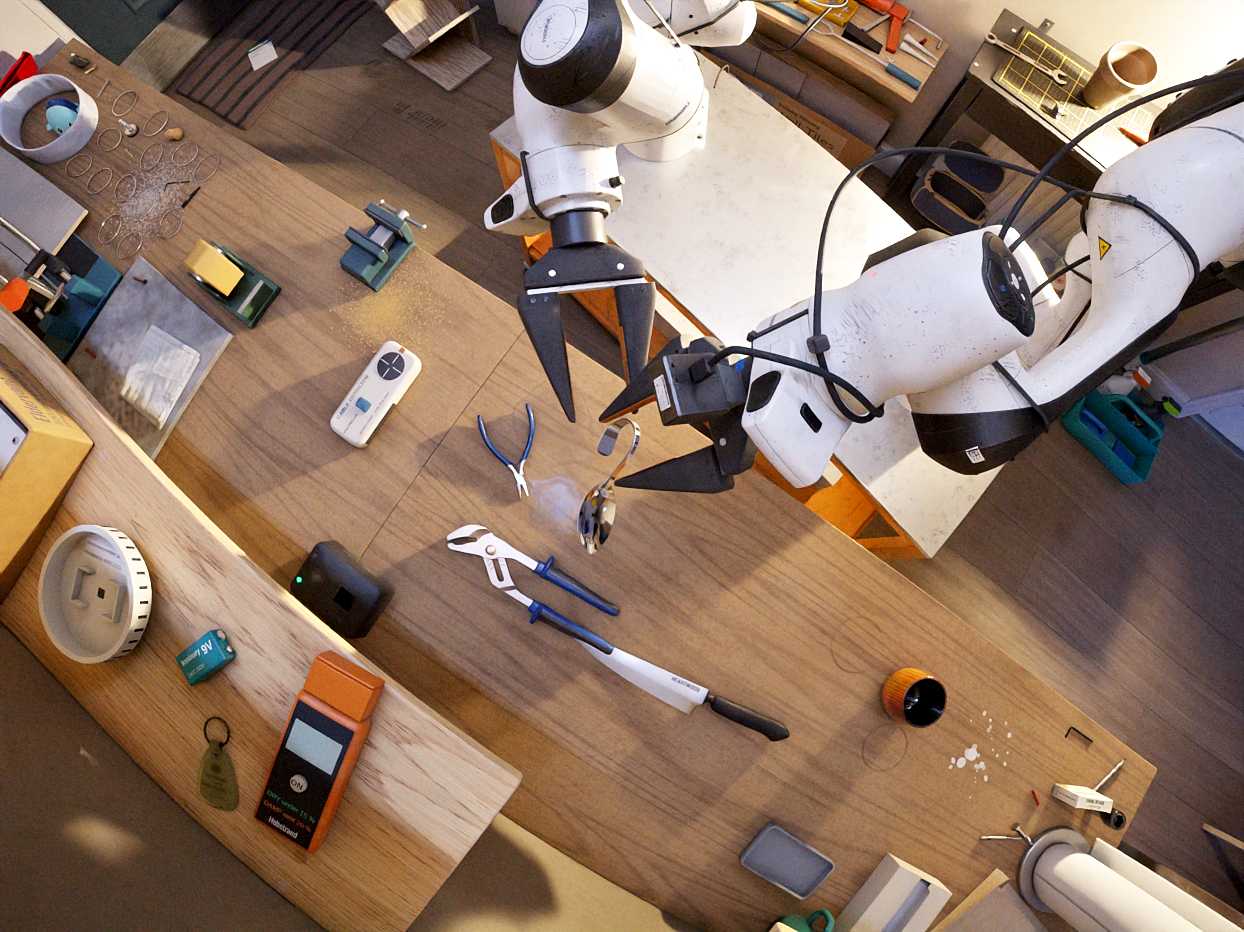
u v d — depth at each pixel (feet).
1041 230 5.072
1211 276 1.624
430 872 1.380
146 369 2.951
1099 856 2.565
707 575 2.878
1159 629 5.530
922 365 1.174
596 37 1.302
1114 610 5.565
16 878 0.983
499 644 2.832
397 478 2.932
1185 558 5.639
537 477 2.935
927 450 1.506
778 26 5.257
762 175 3.716
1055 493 5.737
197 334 2.993
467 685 2.805
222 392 2.989
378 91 6.339
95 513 1.496
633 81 1.445
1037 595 5.595
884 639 2.837
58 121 3.087
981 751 2.753
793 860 2.678
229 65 6.440
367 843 1.388
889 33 4.168
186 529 1.493
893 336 1.171
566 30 1.304
